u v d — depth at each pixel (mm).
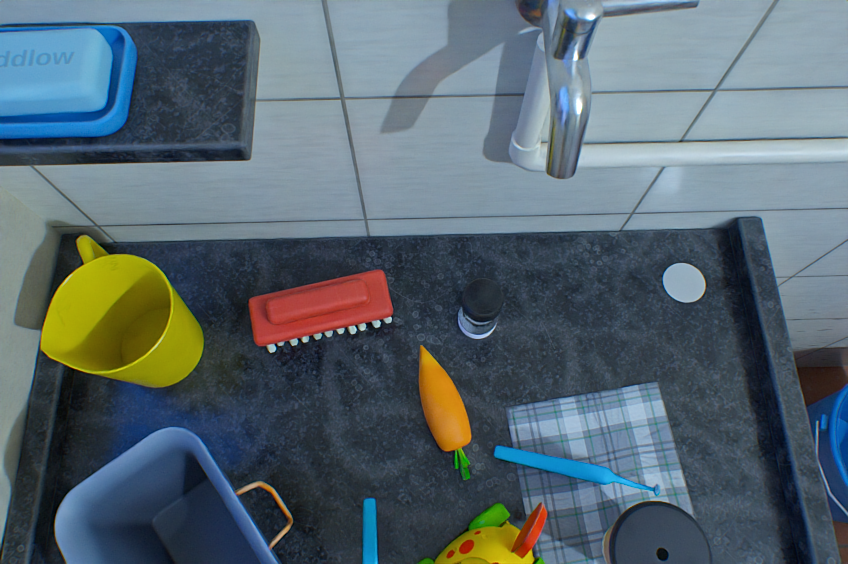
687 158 567
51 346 591
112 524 569
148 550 595
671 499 648
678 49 469
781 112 547
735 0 426
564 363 702
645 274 739
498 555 567
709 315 721
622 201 694
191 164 601
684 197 688
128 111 403
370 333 715
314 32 444
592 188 664
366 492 656
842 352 1382
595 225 749
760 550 636
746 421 680
